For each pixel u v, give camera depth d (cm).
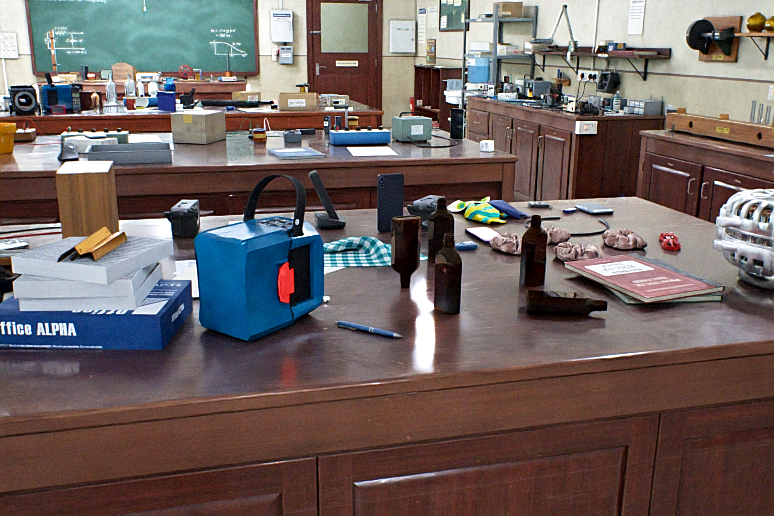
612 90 642.2
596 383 132.6
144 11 1074.4
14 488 111.5
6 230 213.2
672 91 574.9
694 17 545.5
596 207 242.5
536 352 132.6
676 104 571.2
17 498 114.0
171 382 119.8
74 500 116.3
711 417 143.7
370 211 241.0
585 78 686.7
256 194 146.2
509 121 681.6
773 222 158.0
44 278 133.1
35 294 131.0
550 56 759.4
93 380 120.2
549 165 611.9
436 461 130.9
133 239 147.5
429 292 163.8
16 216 314.7
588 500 141.3
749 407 145.4
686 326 145.4
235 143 395.9
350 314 150.2
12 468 110.6
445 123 990.5
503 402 128.8
